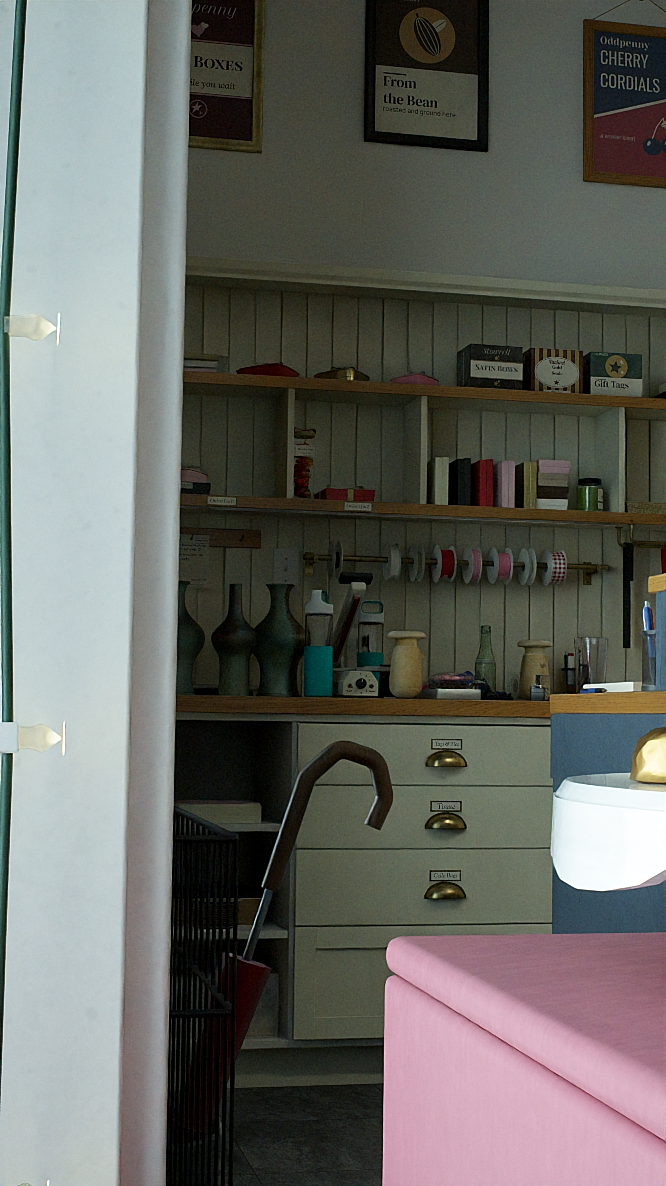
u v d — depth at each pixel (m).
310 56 4.662
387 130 4.688
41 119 0.475
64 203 0.474
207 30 4.599
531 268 4.754
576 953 0.371
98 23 0.480
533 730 4.060
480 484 4.493
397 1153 0.379
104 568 0.469
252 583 4.504
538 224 4.769
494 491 4.569
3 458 0.445
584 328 4.759
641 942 0.391
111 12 0.481
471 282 4.460
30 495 0.467
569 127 4.811
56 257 0.473
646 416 4.725
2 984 0.435
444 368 4.662
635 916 2.619
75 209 0.475
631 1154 0.246
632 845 0.278
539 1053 0.288
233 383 4.334
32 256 0.471
